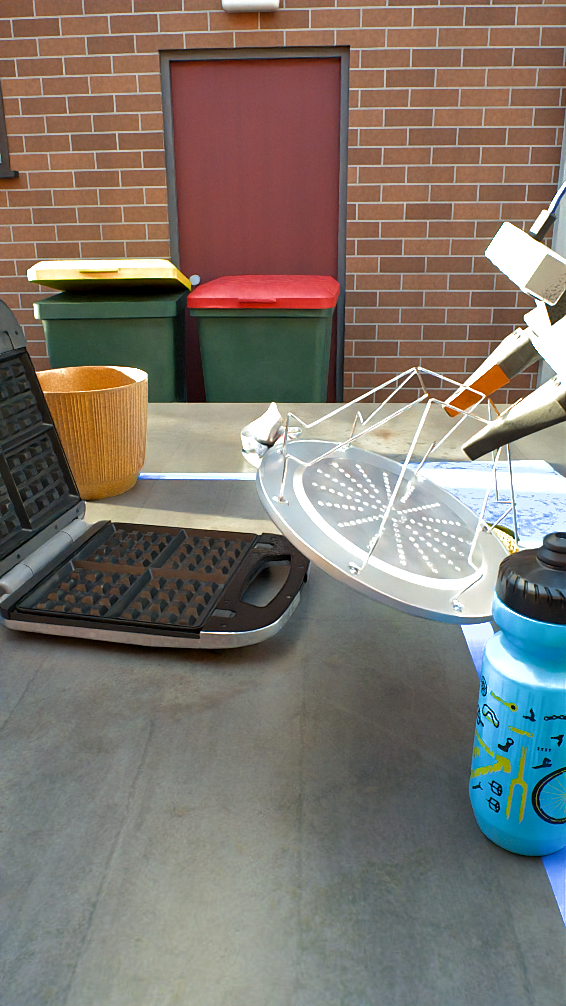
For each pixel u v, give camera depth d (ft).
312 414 5.026
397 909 1.411
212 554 2.724
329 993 1.255
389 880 1.475
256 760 1.813
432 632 2.368
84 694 2.072
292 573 2.524
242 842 1.571
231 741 1.880
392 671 2.166
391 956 1.318
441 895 1.439
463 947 1.333
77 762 1.809
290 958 1.317
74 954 1.326
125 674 2.163
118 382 3.801
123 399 3.353
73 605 2.384
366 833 1.591
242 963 1.309
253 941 1.350
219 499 3.514
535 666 1.383
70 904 1.426
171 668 2.191
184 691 2.083
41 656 2.255
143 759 1.818
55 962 1.310
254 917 1.398
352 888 1.458
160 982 1.275
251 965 1.305
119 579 2.558
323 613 2.490
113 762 1.809
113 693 2.075
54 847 1.559
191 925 1.382
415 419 4.881
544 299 1.429
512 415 1.555
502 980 1.271
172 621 2.274
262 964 1.307
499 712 1.432
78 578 2.554
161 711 1.998
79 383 3.811
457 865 1.507
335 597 2.594
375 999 1.243
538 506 3.355
